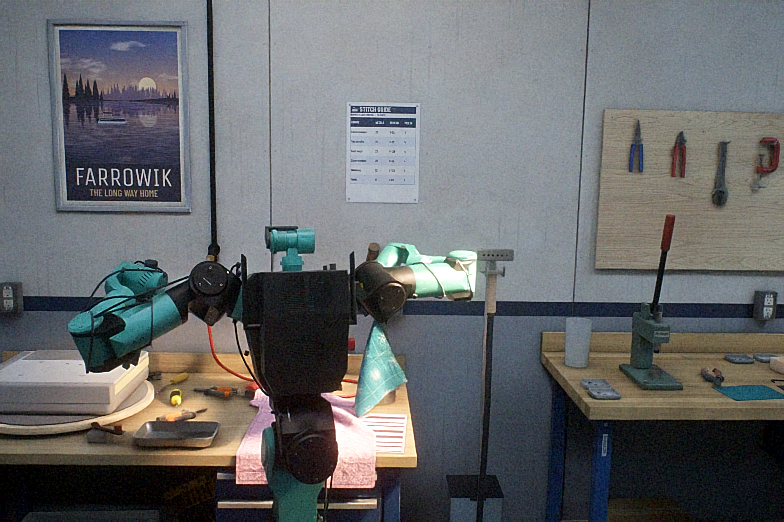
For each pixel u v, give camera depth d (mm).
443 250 2804
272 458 1743
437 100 2717
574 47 2699
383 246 2796
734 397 2321
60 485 2911
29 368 2374
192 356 2814
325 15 2660
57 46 2651
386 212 2776
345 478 2067
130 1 2636
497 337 2862
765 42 2713
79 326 1577
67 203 2738
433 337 2855
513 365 2881
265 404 2430
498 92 2718
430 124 2729
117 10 2639
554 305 2848
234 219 2766
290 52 2677
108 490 2919
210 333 2642
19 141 2702
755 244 2808
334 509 2120
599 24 2689
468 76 2706
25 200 2735
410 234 2791
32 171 2719
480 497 2459
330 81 2696
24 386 2198
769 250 2813
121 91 2681
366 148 2734
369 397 2341
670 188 2766
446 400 2896
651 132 2732
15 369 2360
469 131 2737
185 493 2793
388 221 2781
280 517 1847
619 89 2727
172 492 2784
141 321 1620
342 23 2666
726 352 2865
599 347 2849
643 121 2725
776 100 2747
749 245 2808
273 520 1917
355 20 2665
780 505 3002
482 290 2831
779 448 2730
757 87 2738
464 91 2714
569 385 2447
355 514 2124
